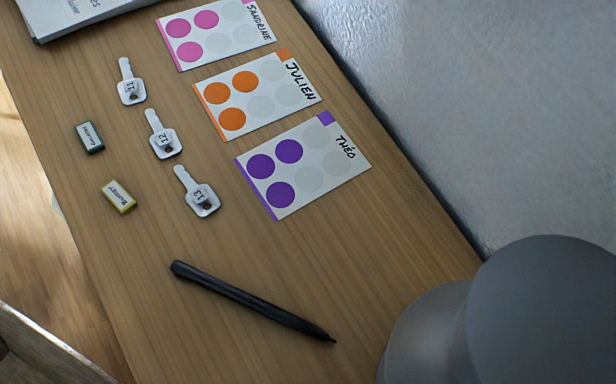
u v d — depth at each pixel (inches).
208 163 19.20
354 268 17.86
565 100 12.47
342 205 18.81
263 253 17.89
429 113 17.89
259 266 17.69
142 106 20.05
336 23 20.90
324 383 16.26
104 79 20.46
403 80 18.41
